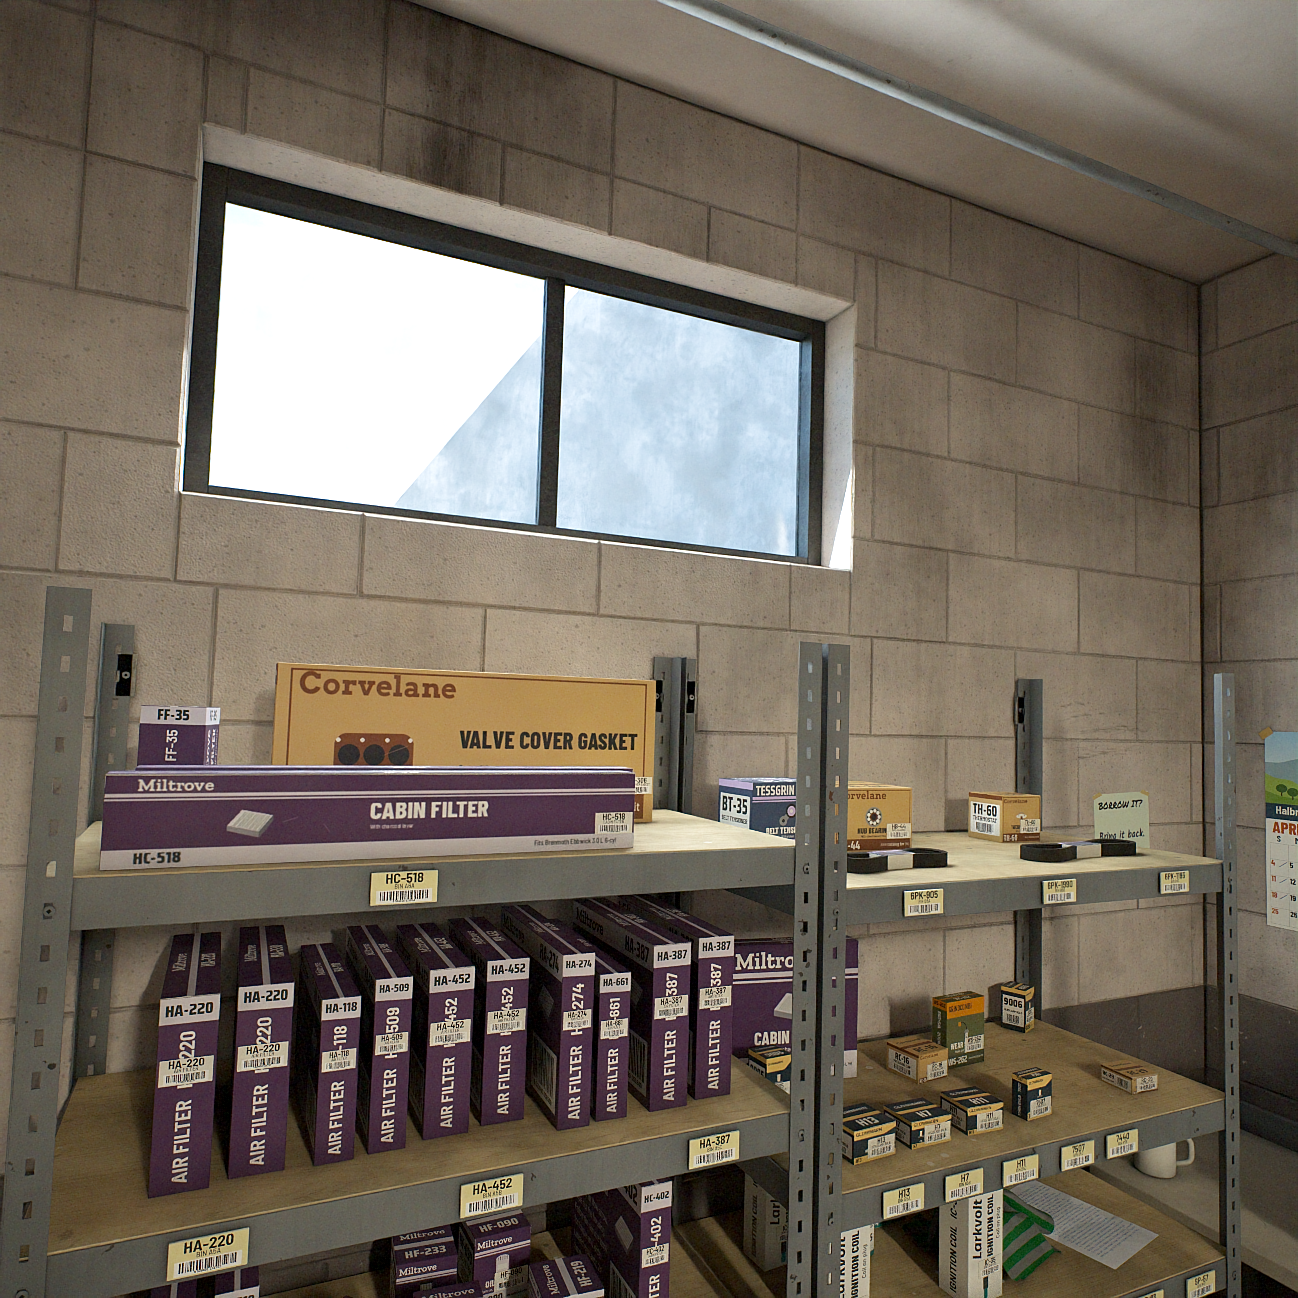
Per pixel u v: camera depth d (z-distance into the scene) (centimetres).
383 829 99.0
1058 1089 155.6
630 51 156.9
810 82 163.2
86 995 121.4
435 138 148.0
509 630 149.8
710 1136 110.6
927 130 175.5
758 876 115.8
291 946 133.4
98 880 84.8
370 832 98.3
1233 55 153.7
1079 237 212.2
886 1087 154.3
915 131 175.9
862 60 157.4
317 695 118.6
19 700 120.3
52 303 123.9
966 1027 165.6
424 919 141.8
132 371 127.7
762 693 170.6
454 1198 97.6
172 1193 92.4
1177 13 145.0
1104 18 146.5
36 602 121.6
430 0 146.9
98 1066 121.7
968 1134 137.1
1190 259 220.6
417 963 113.5
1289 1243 163.7
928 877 132.1
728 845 116.8
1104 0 142.9
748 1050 153.3
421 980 110.8
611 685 137.5
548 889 103.7
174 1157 92.6
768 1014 154.6
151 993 125.4
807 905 118.5
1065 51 153.9
